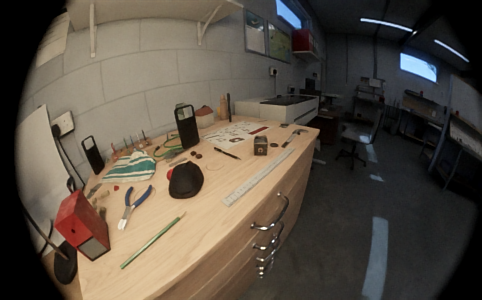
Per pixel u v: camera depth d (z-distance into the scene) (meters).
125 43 0.351
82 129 0.309
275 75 1.484
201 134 0.619
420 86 1.816
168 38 0.523
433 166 1.021
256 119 0.803
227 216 0.225
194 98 0.809
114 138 0.472
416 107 2.194
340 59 3.473
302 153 0.426
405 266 0.352
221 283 0.261
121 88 0.435
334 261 0.680
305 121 1.123
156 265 0.127
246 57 1.048
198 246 0.170
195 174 0.295
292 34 1.559
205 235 0.189
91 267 0.065
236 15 0.791
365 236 0.775
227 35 0.819
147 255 0.138
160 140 0.592
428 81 1.481
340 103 4.177
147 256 0.136
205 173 0.344
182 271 0.130
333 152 2.109
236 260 0.286
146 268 0.118
